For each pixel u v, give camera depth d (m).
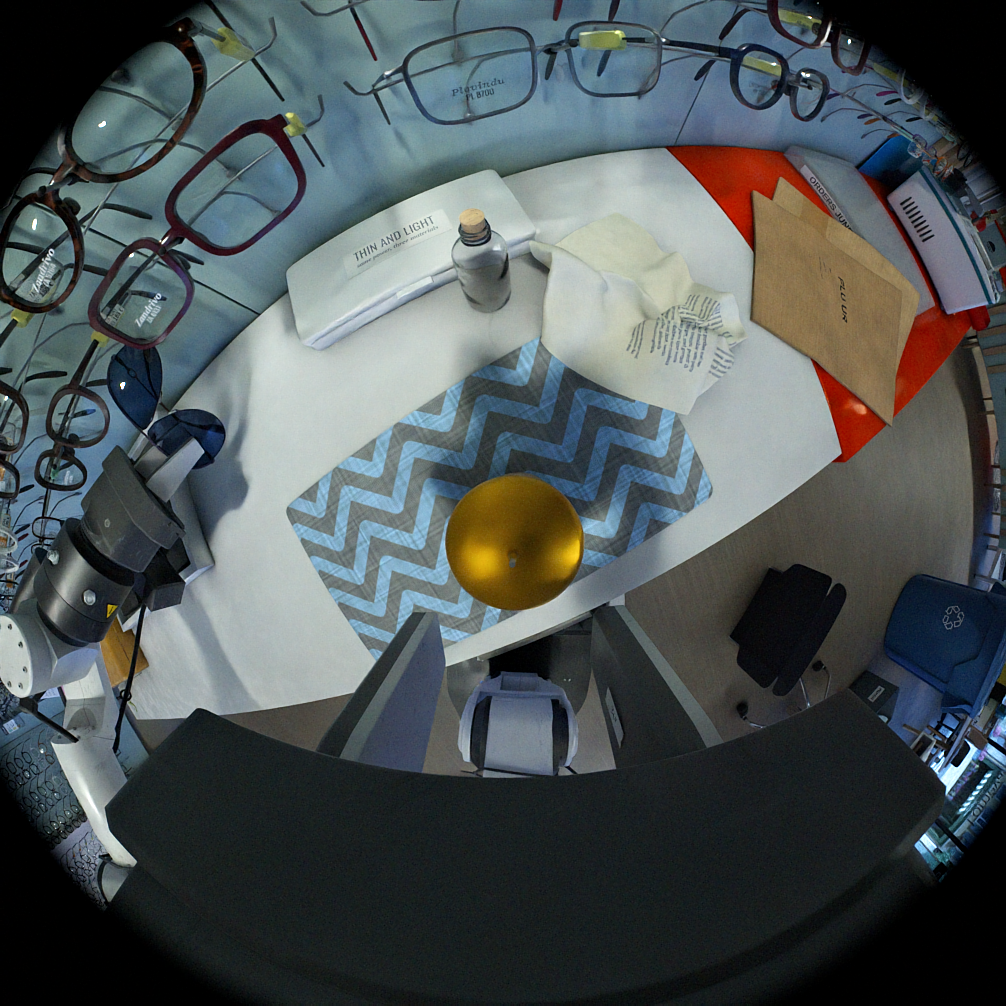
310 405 0.261
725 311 0.219
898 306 0.177
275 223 0.086
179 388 0.260
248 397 0.264
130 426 0.233
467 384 0.251
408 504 0.261
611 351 0.241
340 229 0.220
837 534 0.968
